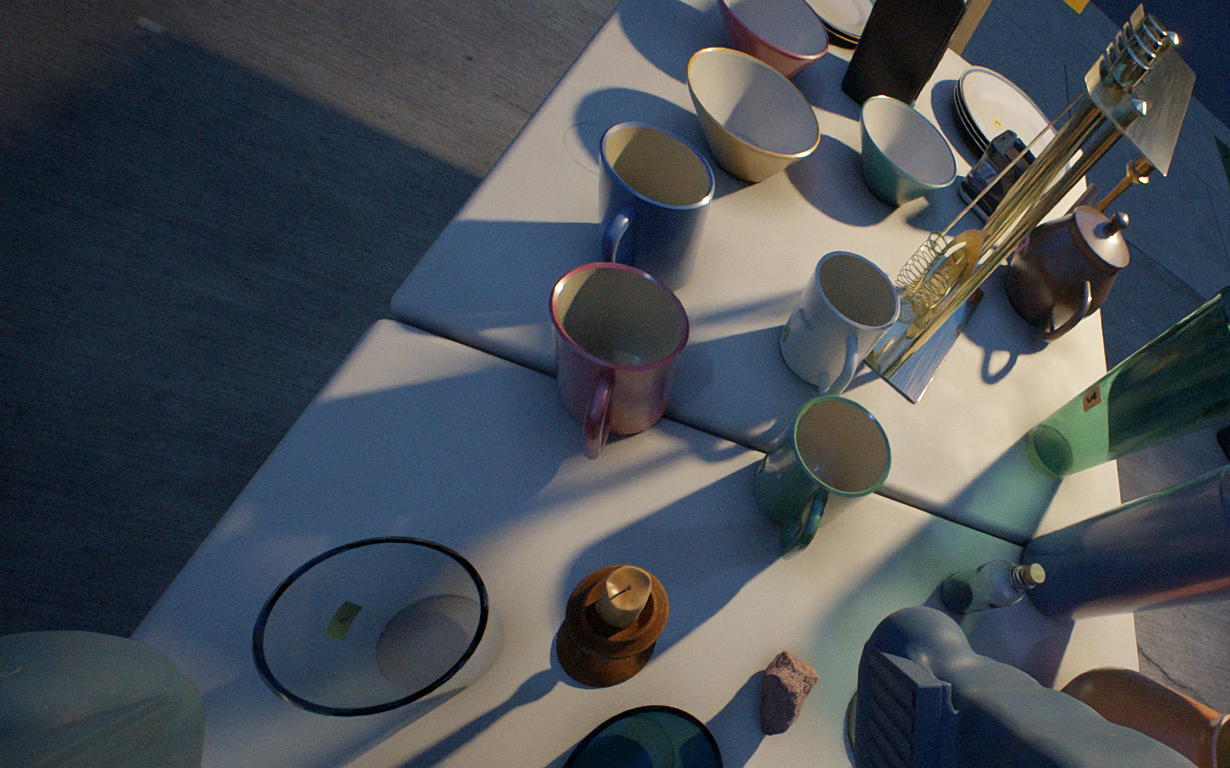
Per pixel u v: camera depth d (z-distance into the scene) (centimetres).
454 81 123.4
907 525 46.8
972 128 74.4
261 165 98.2
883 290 43.8
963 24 120.7
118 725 6.7
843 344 41.5
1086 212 59.5
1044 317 63.9
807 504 35.6
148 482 76.6
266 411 85.8
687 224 37.2
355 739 25.9
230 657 24.9
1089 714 9.5
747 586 37.9
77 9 93.3
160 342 82.7
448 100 120.9
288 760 24.6
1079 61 343.8
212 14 103.6
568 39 144.5
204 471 79.8
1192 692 170.2
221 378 84.6
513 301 37.3
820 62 66.7
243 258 91.7
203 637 24.7
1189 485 38.2
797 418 33.7
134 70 94.0
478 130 121.8
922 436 51.6
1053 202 34.9
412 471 30.9
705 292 45.5
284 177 99.3
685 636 34.7
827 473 44.0
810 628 39.0
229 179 94.9
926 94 76.9
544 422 35.4
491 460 33.0
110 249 83.8
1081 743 8.0
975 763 9.3
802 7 58.7
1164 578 38.7
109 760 6.5
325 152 104.3
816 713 37.0
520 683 29.7
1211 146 423.5
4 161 81.6
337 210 101.5
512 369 35.7
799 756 35.4
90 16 93.8
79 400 76.3
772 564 39.4
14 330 75.7
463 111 121.7
